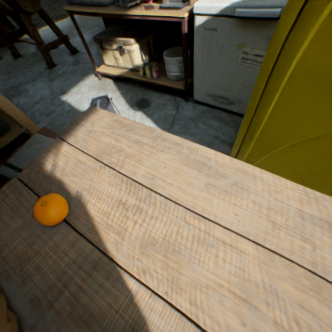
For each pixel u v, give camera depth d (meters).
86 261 0.262
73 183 0.347
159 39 1.932
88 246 0.275
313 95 0.440
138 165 0.356
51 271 0.259
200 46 1.220
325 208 0.268
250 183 0.308
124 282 0.242
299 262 0.232
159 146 0.377
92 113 0.469
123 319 0.218
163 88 1.930
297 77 0.455
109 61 1.971
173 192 0.316
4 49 3.352
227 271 0.236
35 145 1.029
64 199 0.299
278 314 0.206
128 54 1.740
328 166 0.506
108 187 0.334
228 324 0.205
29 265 0.267
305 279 0.221
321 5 0.351
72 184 0.346
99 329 0.215
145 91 1.936
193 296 0.224
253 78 1.205
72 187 0.342
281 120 0.572
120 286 0.239
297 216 0.266
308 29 0.379
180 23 1.667
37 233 0.295
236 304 0.214
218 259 0.247
